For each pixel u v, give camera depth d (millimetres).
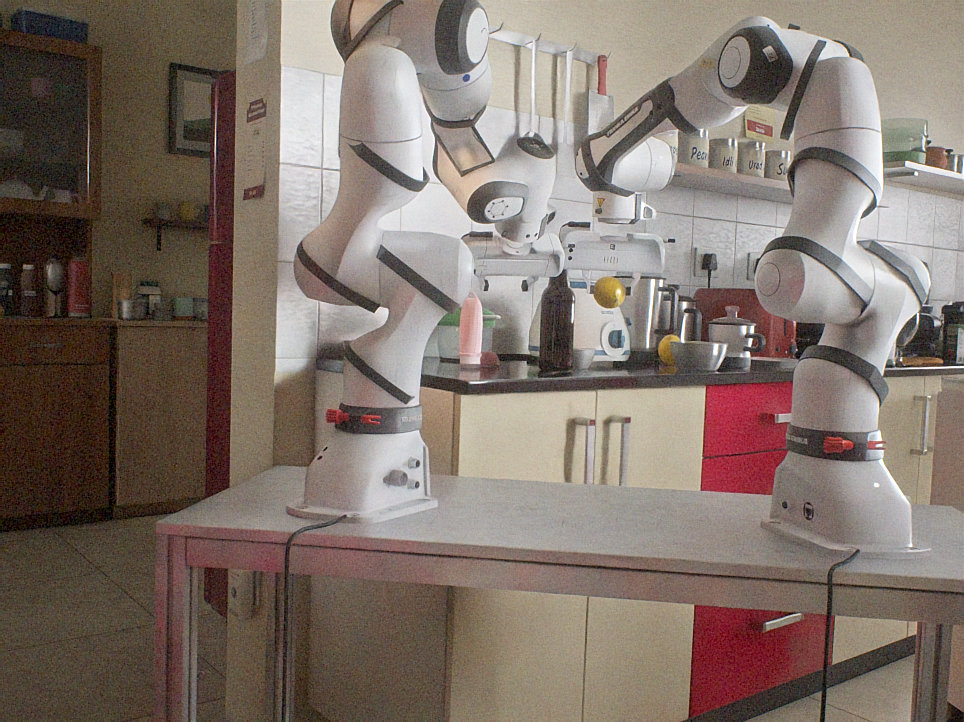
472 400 1609
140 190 4374
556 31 2352
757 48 1269
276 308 1943
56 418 3800
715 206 2773
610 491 1479
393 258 1278
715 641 2078
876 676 2585
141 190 4376
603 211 1763
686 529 1242
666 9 2588
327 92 1974
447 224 2188
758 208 2899
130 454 3993
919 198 3484
